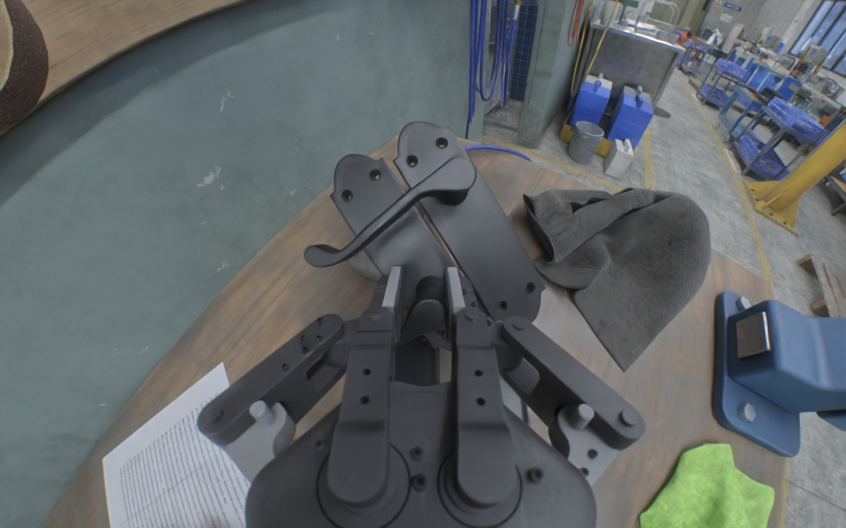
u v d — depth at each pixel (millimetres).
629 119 1379
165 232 187
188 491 134
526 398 79
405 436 51
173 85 139
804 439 433
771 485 86
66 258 109
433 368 197
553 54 1159
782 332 109
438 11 345
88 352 137
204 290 250
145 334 193
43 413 95
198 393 192
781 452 92
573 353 198
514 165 355
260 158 250
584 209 251
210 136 190
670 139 1878
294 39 206
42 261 92
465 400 55
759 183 1325
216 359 215
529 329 85
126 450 146
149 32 96
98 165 114
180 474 142
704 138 1926
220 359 215
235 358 216
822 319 94
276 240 308
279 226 319
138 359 190
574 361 70
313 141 303
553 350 75
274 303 252
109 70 93
